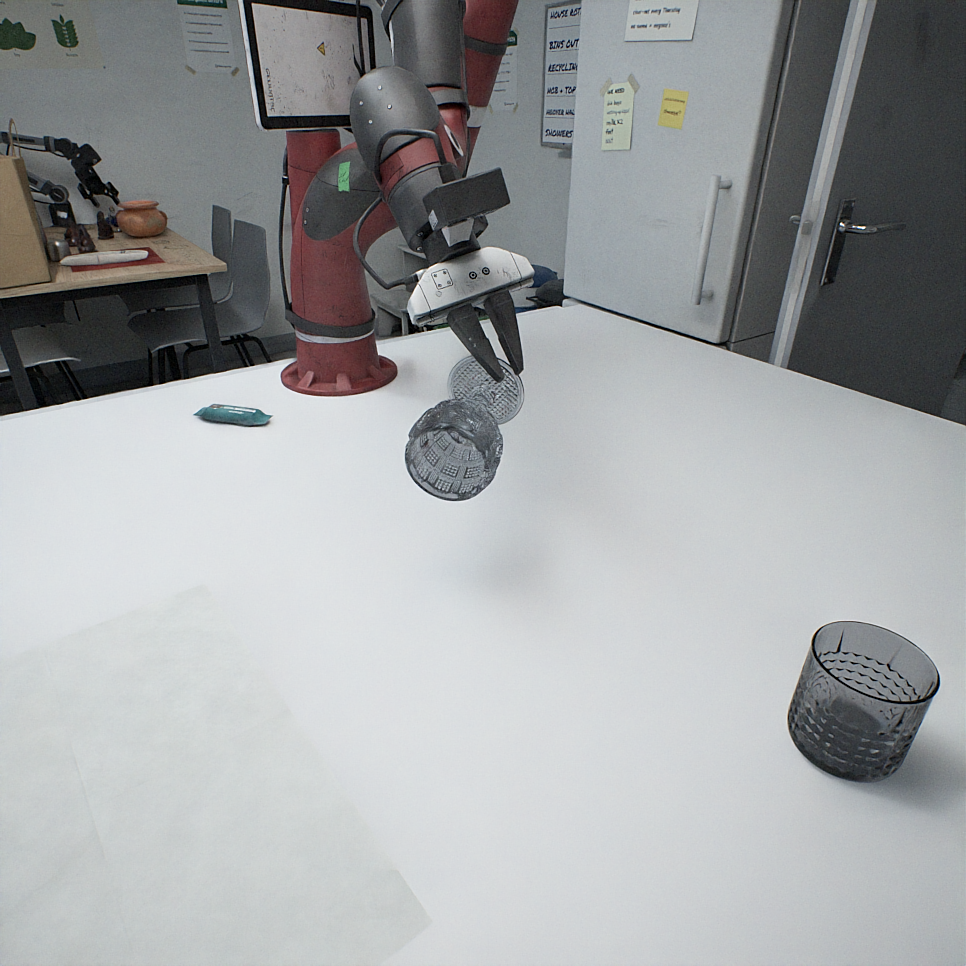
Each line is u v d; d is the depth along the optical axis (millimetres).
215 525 787
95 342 3200
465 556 733
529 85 2880
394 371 1206
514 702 554
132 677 579
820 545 750
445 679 577
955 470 902
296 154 1005
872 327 1458
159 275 2126
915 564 719
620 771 497
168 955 390
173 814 467
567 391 1150
